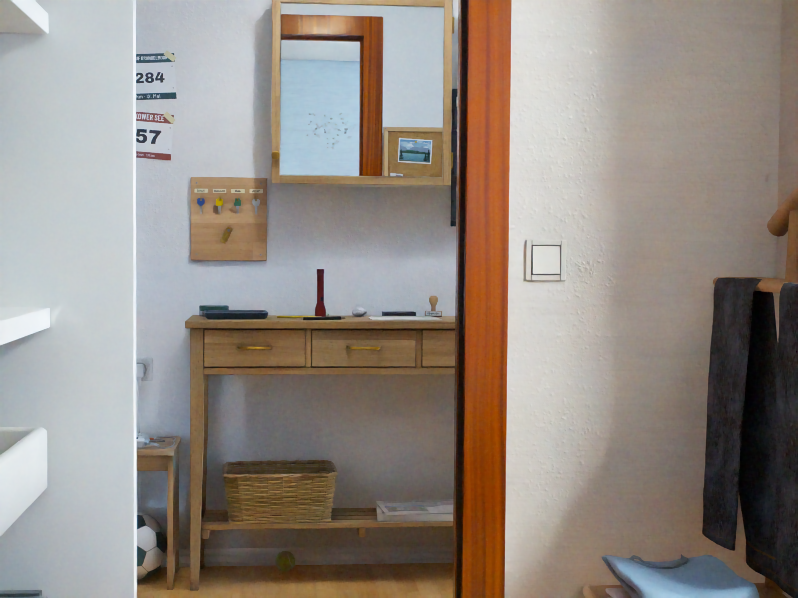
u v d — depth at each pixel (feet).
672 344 8.374
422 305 14.161
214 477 14.036
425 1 13.490
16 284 3.745
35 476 3.540
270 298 14.003
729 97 8.333
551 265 8.238
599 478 8.370
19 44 3.714
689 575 7.197
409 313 13.909
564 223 8.271
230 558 14.046
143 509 13.981
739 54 8.326
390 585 13.293
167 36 13.772
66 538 3.792
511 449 8.307
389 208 14.077
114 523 3.803
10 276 3.742
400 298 14.134
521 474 8.321
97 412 3.783
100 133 3.747
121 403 3.788
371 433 14.174
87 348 3.772
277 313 14.017
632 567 7.223
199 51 13.810
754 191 8.377
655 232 8.329
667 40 8.278
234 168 13.902
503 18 8.136
